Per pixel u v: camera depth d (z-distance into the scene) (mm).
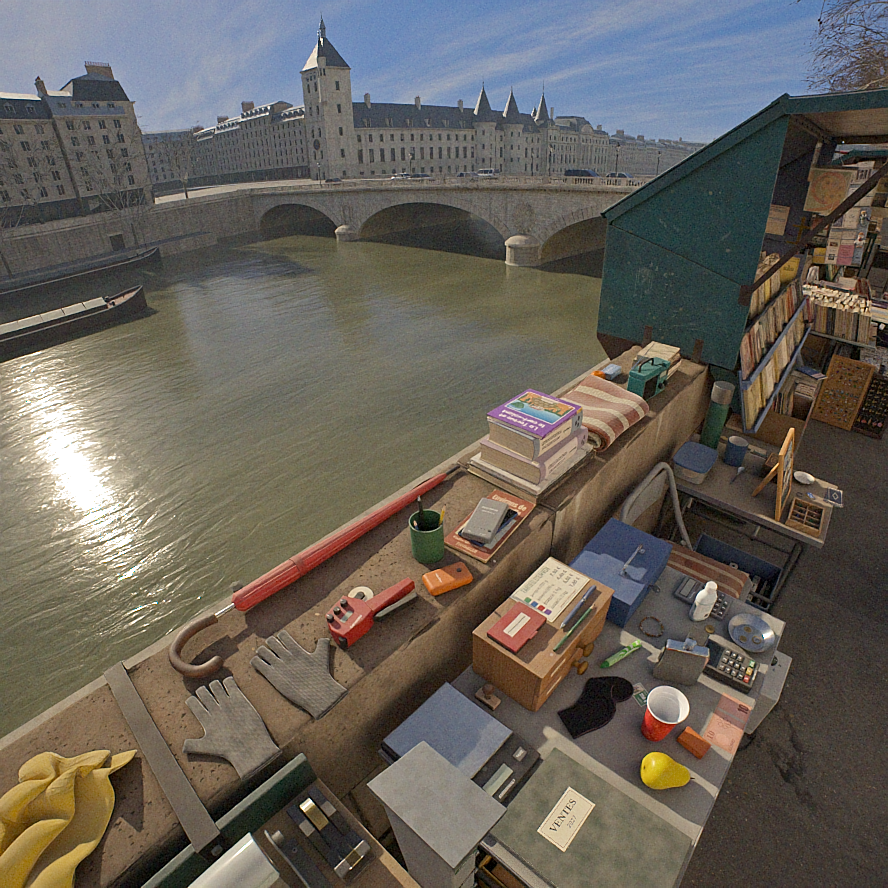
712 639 1059
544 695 926
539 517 1236
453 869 374
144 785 671
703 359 2032
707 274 1864
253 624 963
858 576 2078
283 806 724
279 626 960
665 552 1191
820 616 1907
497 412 1327
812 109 1364
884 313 3790
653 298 2071
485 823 414
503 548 1146
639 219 1958
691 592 1171
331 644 926
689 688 958
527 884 672
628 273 2099
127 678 826
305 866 649
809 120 1909
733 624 1077
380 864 657
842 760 1400
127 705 779
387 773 452
